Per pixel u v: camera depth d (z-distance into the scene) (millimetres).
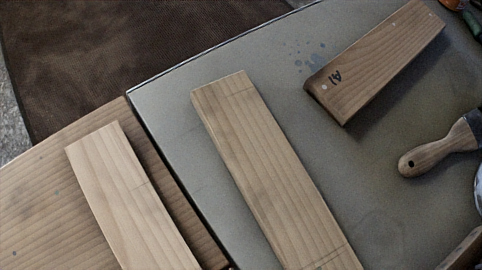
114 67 1502
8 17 1576
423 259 373
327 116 434
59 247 343
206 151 403
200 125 414
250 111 405
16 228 343
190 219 372
